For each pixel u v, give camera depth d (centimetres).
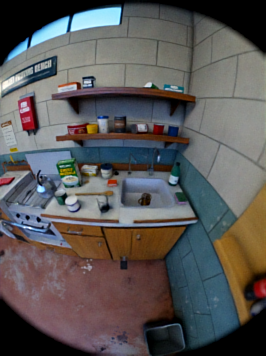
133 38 46.0
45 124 78.5
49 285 75.9
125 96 72.0
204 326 28.9
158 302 77.5
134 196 101.4
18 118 69.4
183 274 71.6
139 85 68.6
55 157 95.4
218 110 44.6
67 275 91.2
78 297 74.3
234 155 38.8
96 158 102.1
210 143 54.5
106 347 34.0
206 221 56.7
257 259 21.3
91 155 100.0
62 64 52.1
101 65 57.7
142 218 63.3
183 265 74.6
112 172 103.5
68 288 79.6
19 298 47.6
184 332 40.6
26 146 87.1
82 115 78.8
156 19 34.3
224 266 26.1
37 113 71.4
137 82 67.3
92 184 86.9
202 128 60.5
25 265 83.9
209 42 31.6
